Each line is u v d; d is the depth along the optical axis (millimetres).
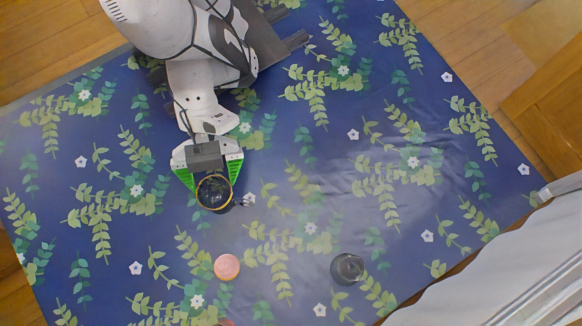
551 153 1895
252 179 1019
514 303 413
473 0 2246
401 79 1103
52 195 1002
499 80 2104
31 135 1047
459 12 2222
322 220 991
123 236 975
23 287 1788
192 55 659
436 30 2188
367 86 1096
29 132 1050
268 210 996
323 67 1112
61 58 2119
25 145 1039
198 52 658
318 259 964
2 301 1770
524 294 417
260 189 1012
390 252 970
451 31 2187
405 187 1016
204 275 951
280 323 922
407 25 1153
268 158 1035
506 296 576
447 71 1112
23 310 1760
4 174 1017
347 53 1125
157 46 582
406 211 999
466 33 2184
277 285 946
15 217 986
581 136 1697
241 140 1048
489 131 1062
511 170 1032
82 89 1086
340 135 1055
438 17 2212
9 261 1661
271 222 988
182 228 982
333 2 1173
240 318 924
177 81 746
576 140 1731
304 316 927
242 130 1056
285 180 1019
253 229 983
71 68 2102
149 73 1068
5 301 1770
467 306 658
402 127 1063
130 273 951
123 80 1095
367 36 1141
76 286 941
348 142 1049
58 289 939
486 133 1060
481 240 980
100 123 1059
